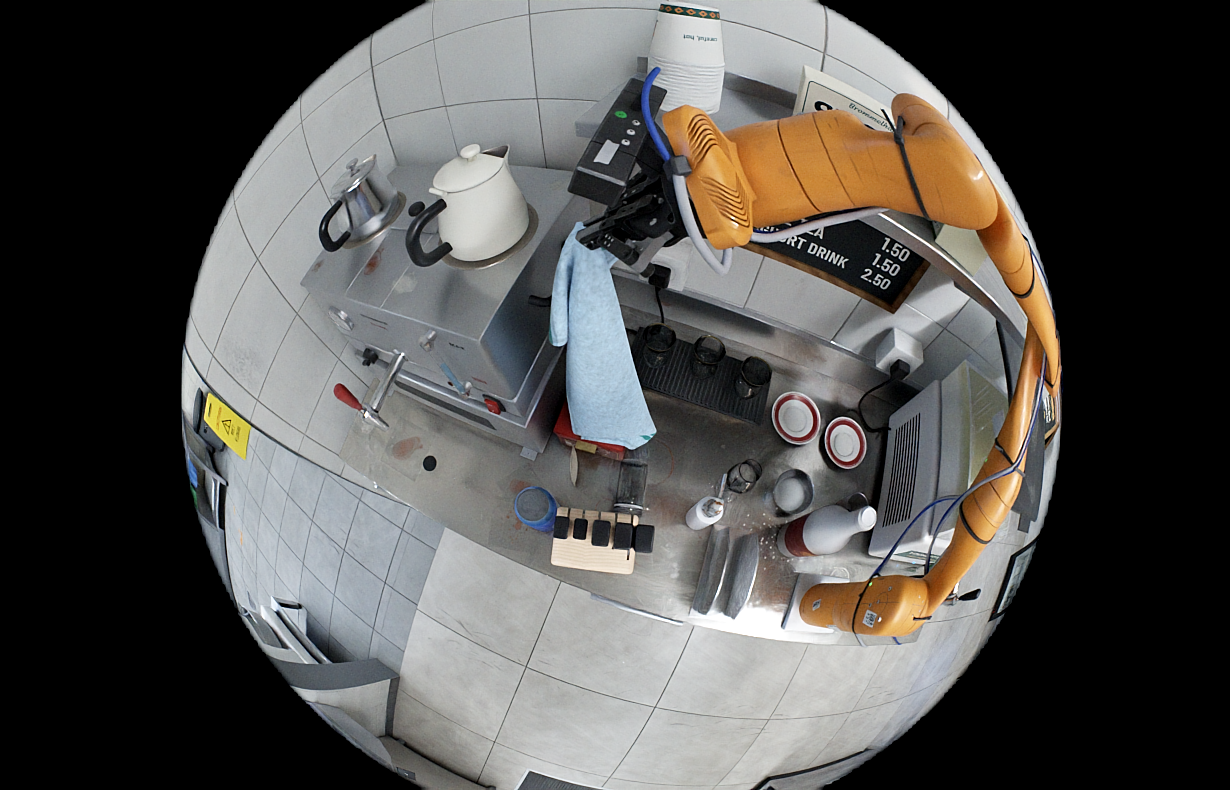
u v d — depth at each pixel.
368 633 1.308
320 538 1.483
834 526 0.511
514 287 0.449
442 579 1.469
